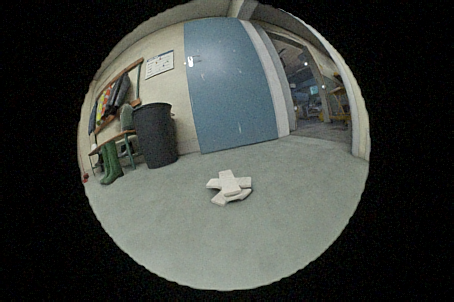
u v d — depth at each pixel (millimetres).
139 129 686
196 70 843
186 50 782
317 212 135
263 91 919
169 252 110
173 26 808
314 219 123
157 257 83
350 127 640
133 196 335
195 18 813
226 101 917
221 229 186
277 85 964
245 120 957
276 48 2580
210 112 925
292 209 185
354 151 205
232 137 975
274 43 2269
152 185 456
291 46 2187
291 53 2703
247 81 894
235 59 844
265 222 178
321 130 924
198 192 363
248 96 921
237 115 945
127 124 802
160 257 87
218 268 83
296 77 5435
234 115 943
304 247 72
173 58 985
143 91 1016
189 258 105
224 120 945
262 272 57
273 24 963
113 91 672
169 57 964
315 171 290
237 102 925
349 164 193
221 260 103
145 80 990
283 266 53
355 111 156
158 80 1026
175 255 106
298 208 179
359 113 127
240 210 239
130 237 107
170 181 490
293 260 55
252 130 977
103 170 1043
